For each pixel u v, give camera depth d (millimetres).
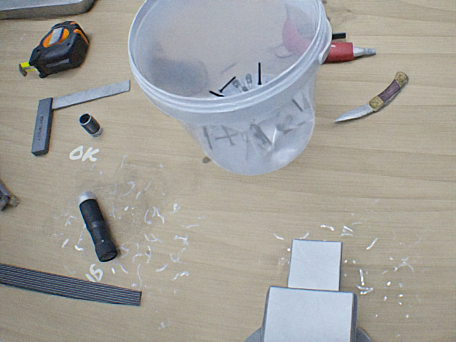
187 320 387
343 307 293
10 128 561
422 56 587
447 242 419
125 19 691
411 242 424
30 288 399
